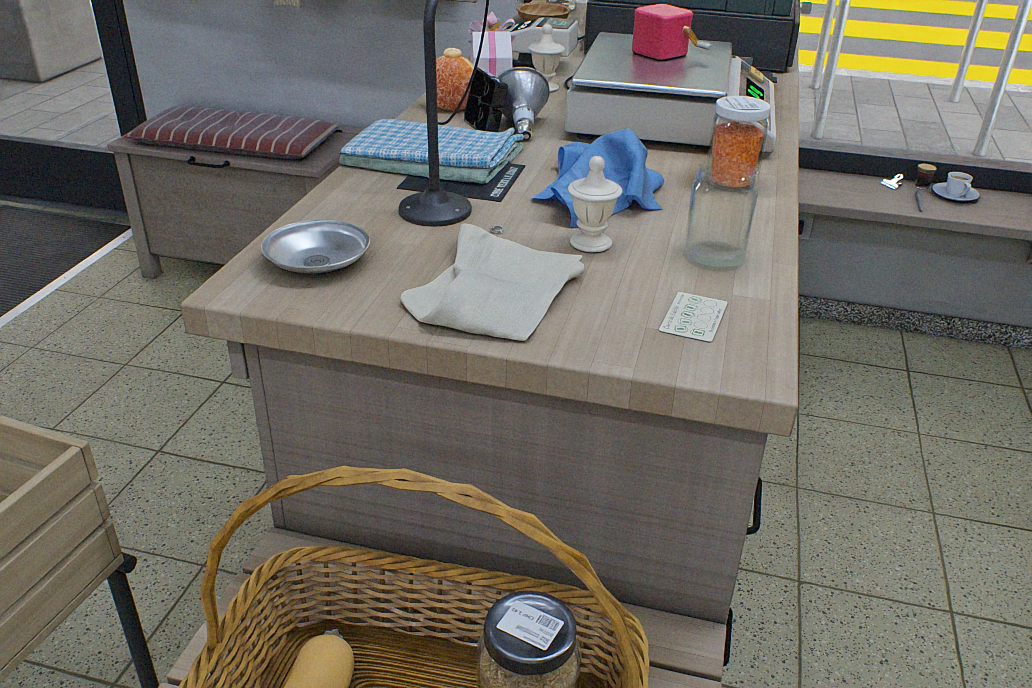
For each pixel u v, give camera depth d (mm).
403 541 1103
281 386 1020
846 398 2436
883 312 2720
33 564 952
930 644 1753
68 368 2470
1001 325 2647
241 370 1023
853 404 2414
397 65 2715
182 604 1794
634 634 892
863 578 1893
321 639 927
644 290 1022
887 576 1899
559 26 1674
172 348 2565
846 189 2496
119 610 1148
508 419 961
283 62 2805
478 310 933
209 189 2672
